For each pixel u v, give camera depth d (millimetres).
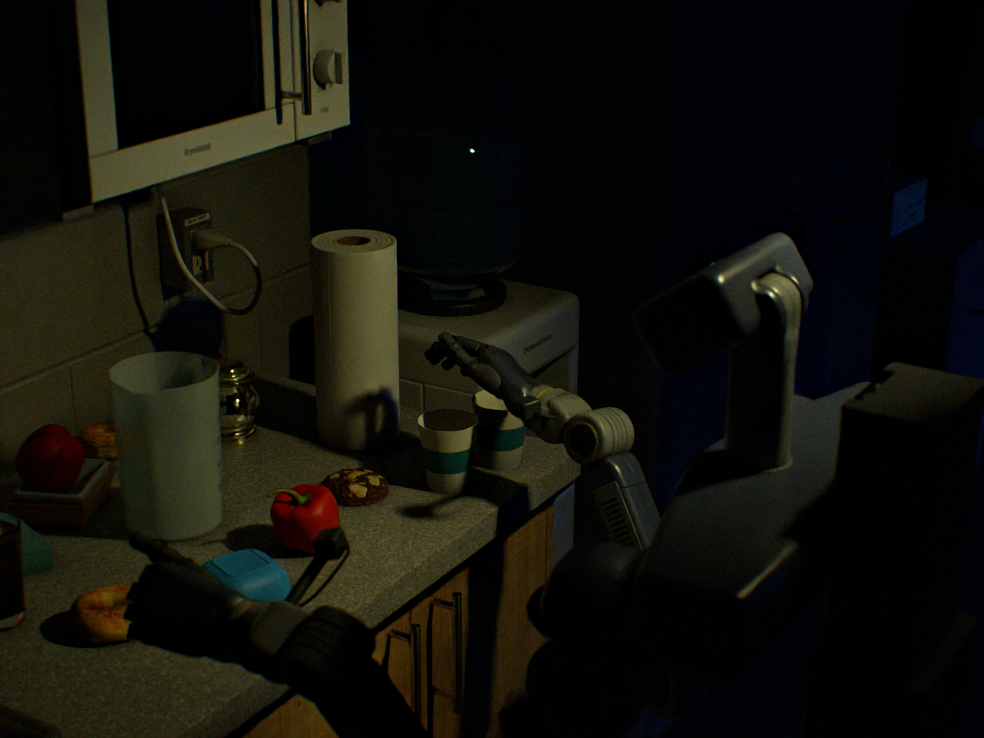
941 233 4013
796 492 1466
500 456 2164
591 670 1372
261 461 2198
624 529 1948
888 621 1439
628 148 2719
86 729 1593
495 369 2045
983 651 3534
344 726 1455
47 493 1982
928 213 4188
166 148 1779
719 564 1335
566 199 2812
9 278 2115
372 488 2080
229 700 1647
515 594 2249
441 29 2836
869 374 3938
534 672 1418
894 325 3953
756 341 1457
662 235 2737
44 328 2187
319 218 2672
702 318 1417
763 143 3047
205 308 2473
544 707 1418
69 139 1687
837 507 1431
